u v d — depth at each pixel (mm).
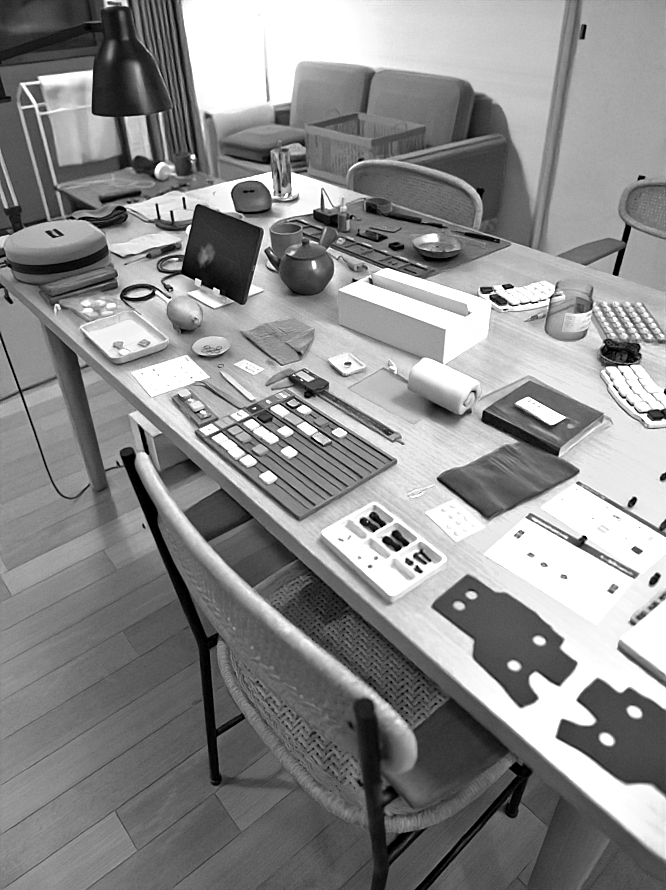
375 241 1411
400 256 1327
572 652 581
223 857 1098
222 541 1705
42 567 1641
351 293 1055
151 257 1366
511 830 1124
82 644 1453
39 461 1991
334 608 994
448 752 614
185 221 1509
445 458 808
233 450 817
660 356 1001
